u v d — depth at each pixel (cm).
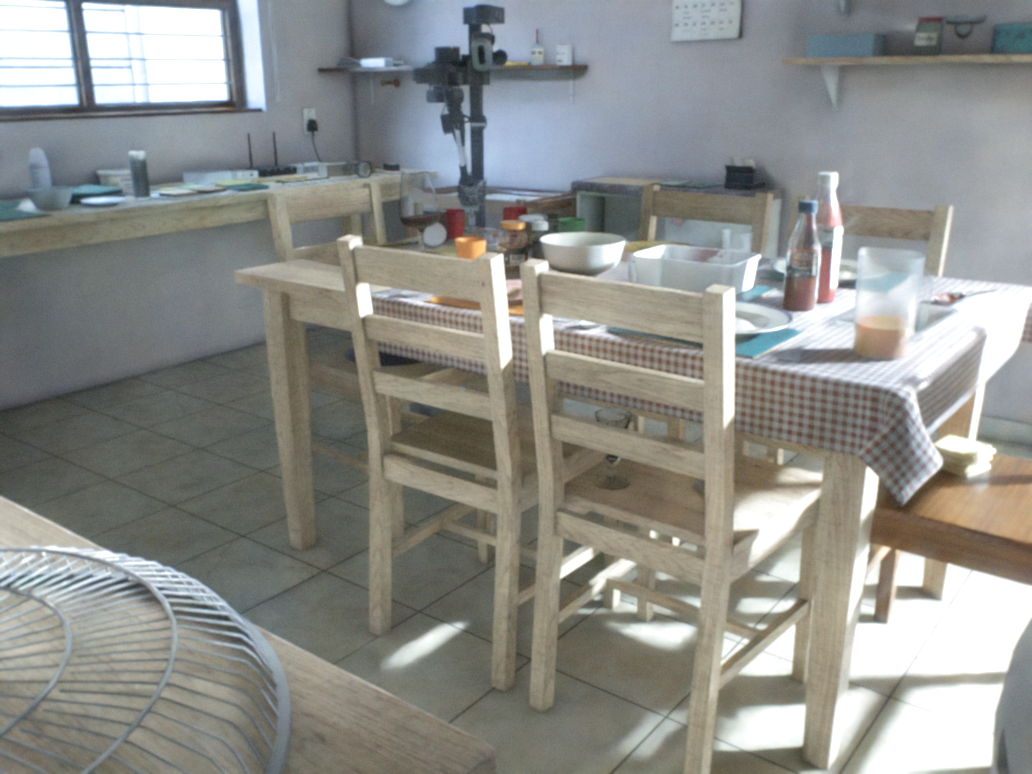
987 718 190.1
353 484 301.0
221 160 426.6
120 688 59.2
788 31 343.8
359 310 194.9
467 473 308.7
